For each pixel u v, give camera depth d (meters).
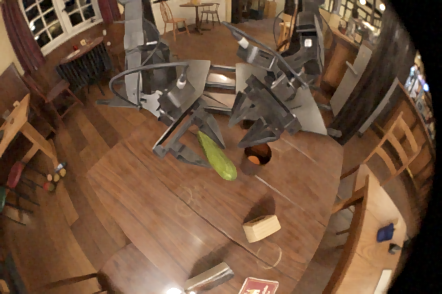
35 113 1.255
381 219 0.197
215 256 0.295
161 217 0.357
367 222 0.227
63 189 1.170
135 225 0.347
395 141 0.302
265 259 0.273
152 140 0.487
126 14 0.243
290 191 0.359
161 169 0.430
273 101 0.501
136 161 0.450
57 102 1.791
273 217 0.266
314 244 0.263
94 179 0.424
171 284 0.449
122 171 0.434
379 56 0.236
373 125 1.207
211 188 0.390
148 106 0.285
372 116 0.896
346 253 0.250
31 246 0.775
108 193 0.397
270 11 4.374
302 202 0.336
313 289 0.527
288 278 0.229
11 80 0.907
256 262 0.273
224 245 0.308
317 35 0.151
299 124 0.188
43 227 0.930
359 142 1.170
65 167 1.309
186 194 0.387
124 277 0.461
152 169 0.432
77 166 1.307
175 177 0.414
